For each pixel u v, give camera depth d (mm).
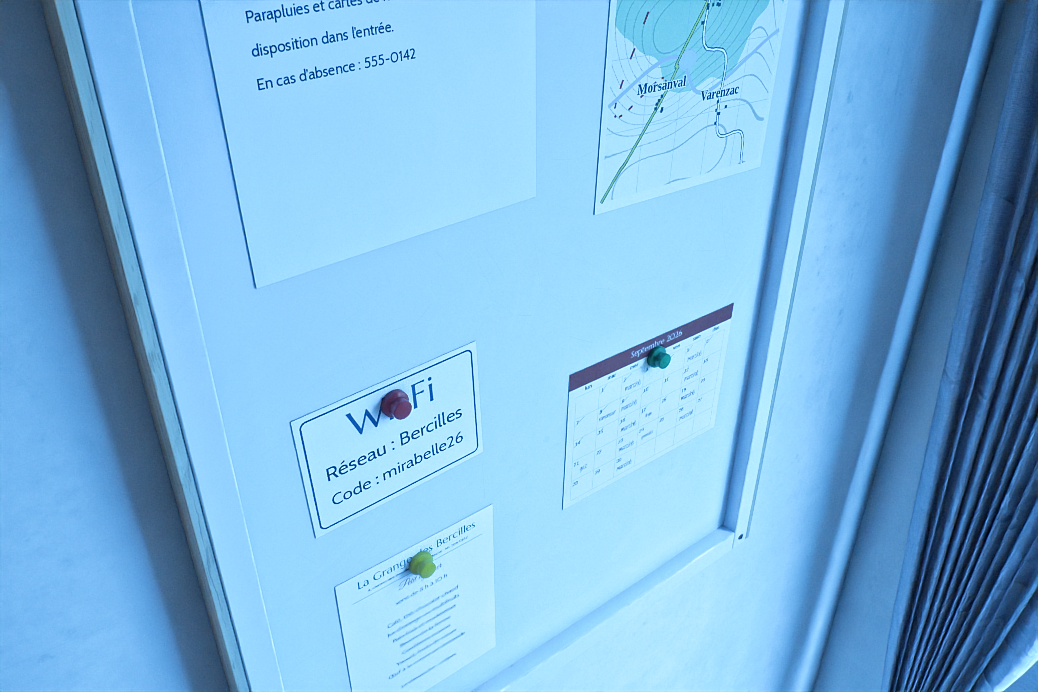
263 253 498
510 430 706
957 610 1197
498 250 614
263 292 509
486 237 602
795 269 850
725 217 770
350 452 605
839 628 1487
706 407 887
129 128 406
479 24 525
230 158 462
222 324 501
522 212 613
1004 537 1100
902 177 975
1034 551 1078
